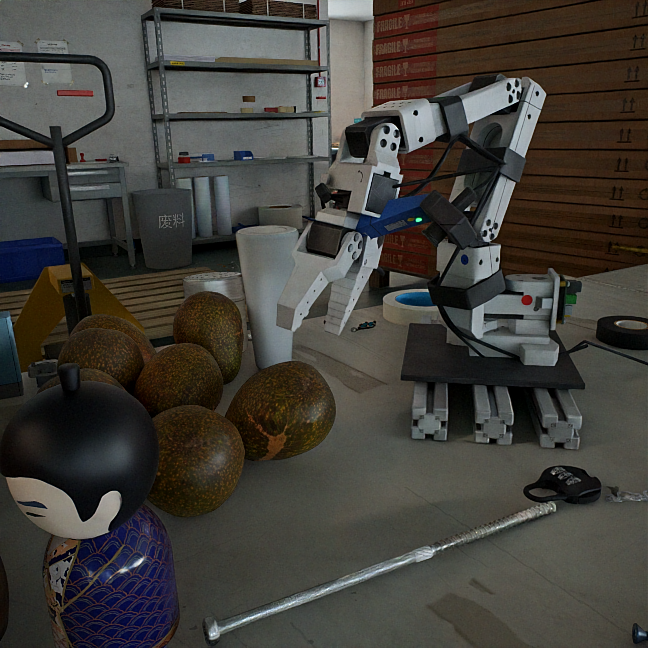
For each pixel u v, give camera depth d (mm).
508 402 512
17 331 2324
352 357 707
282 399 446
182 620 330
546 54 2784
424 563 370
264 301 635
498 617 328
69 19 4597
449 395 601
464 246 458
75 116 4782
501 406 505
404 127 467
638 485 444
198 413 402
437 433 510
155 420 407
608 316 771
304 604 340
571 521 406
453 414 561
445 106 482
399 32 3393
